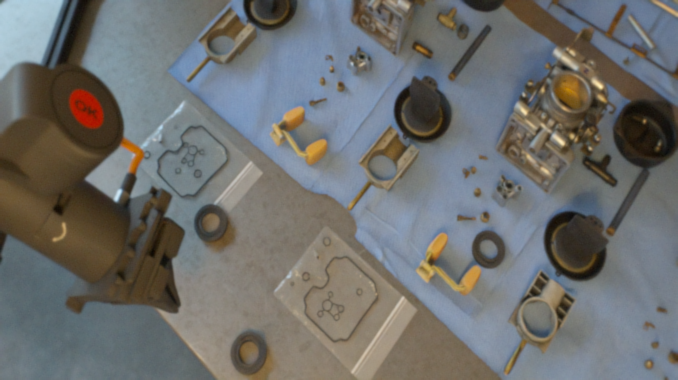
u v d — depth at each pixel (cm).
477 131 72.0
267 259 65.0
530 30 78.0
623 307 64.3
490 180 69.6
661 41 78.0
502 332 62.9
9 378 146.5
